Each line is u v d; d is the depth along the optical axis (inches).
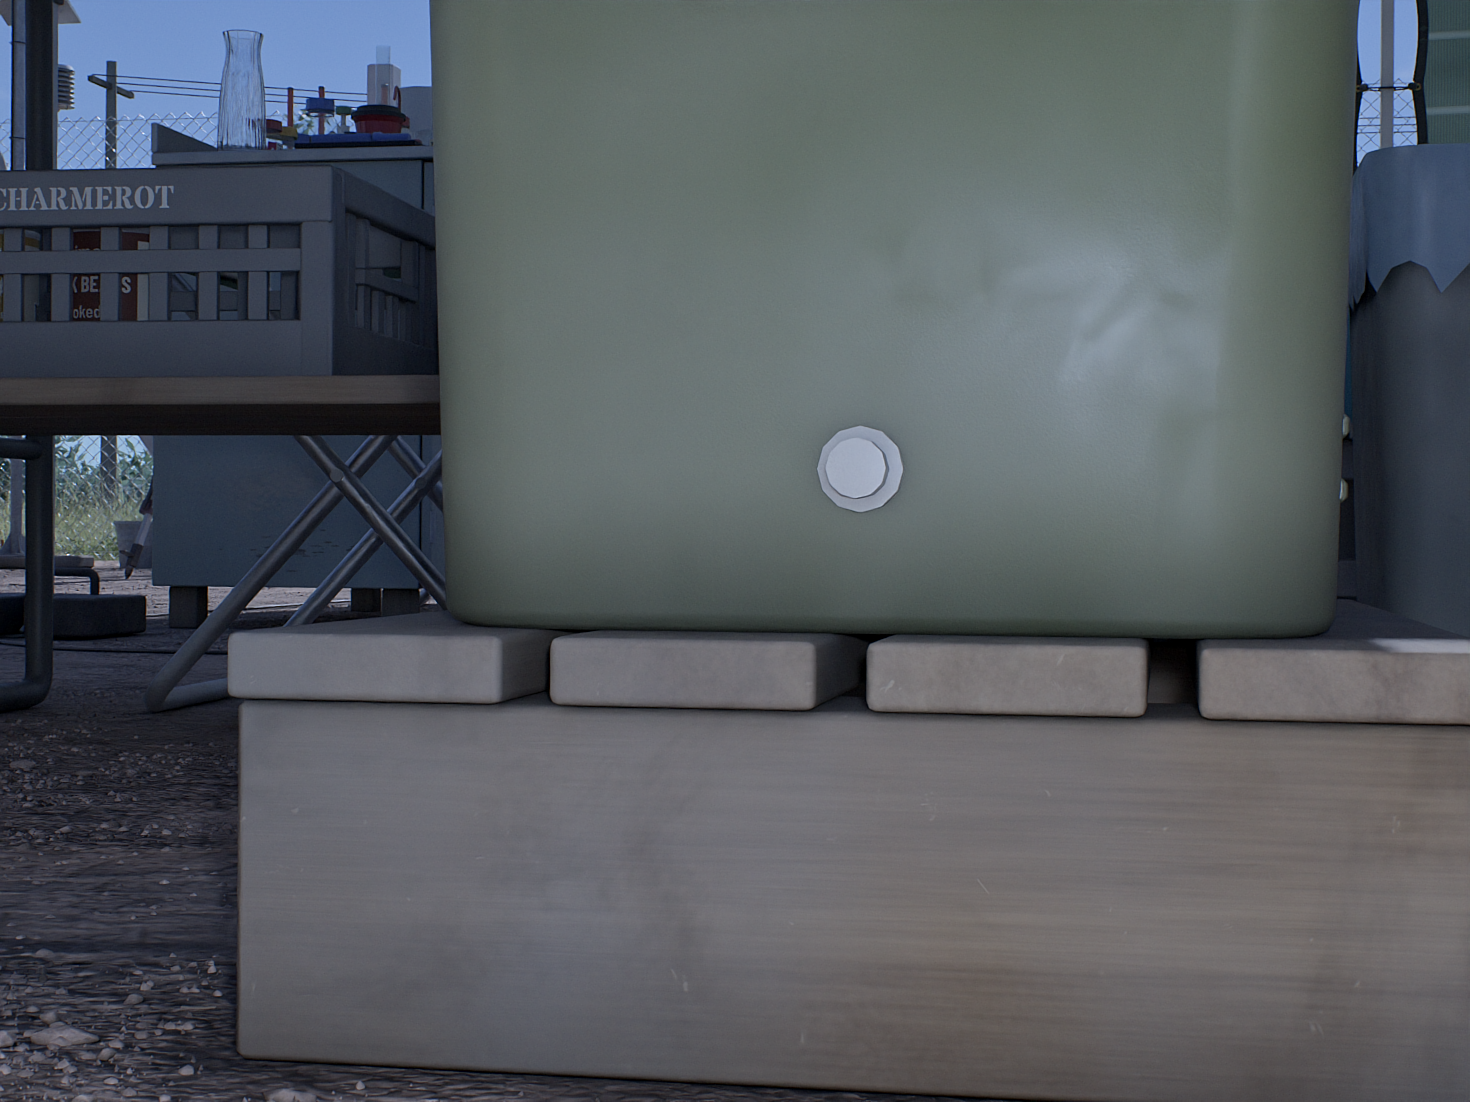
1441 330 59.04
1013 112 26.44
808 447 26.99
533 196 27.53
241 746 26.83
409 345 67.32
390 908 26.44
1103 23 26.22
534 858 26.12
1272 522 26.19
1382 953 24.38
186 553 145.48
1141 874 24.85
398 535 75.33
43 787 55.29
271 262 60.76
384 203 64.42
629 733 25.91
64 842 45.35
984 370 26.58
